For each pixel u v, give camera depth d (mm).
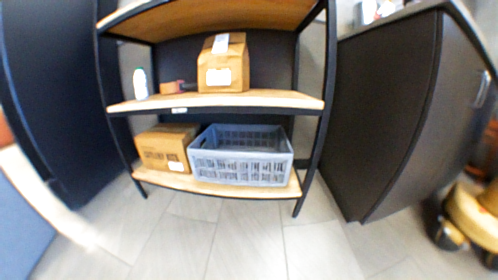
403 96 241
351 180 489
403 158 244
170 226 441
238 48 401
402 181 258
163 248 336
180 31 483
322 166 821
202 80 447
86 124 411
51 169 198
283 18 417
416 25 141
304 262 330
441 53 106
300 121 762
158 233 391
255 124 705
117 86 619
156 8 251
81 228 239
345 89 557
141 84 384
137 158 901
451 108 151
